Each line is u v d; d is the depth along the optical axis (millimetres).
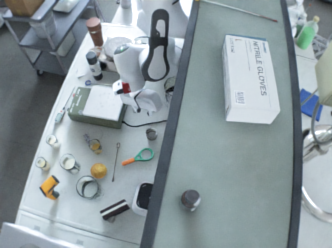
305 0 3057
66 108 1310
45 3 1774
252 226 509
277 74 671
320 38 2391
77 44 2478
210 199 536
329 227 1027
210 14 769
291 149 579
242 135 597
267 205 526
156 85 1359
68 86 1368
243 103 558
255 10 783
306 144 939
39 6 1752
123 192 1130
